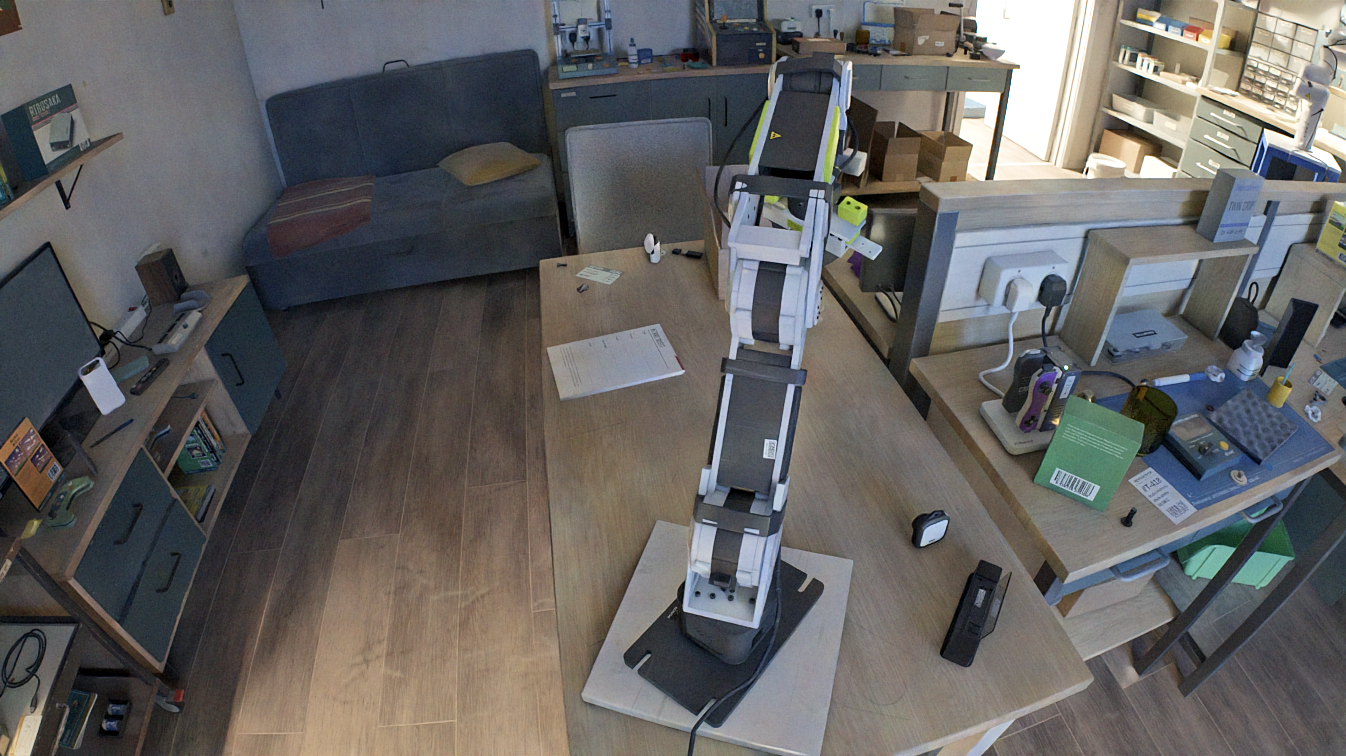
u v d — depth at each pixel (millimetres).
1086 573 672
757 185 517
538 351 2408
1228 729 1071
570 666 648
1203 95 2802
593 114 2854
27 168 1204
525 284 2833
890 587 713
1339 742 949
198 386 1694
